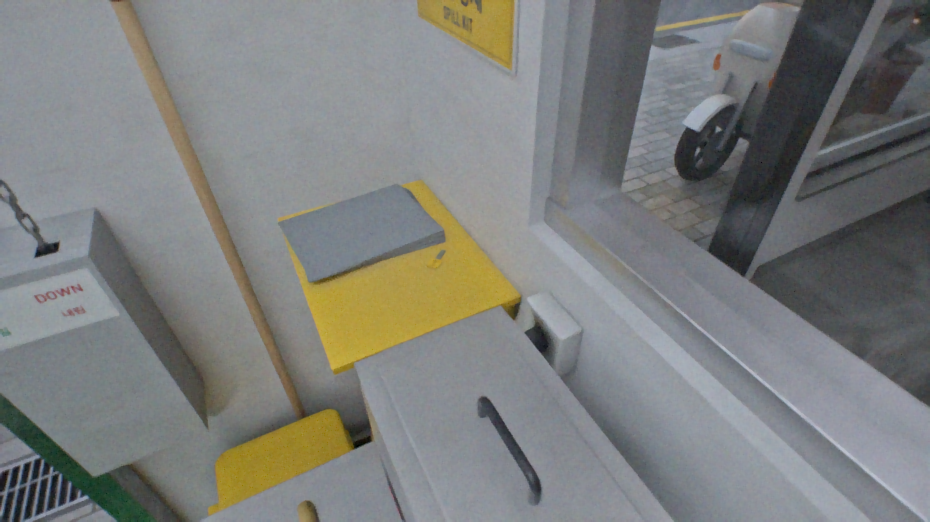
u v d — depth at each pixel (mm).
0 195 649
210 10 723
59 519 1480
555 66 531
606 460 422
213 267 963
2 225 756
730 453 444
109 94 724
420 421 447
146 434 942
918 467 358
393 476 491
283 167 913
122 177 796
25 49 653
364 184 1016
